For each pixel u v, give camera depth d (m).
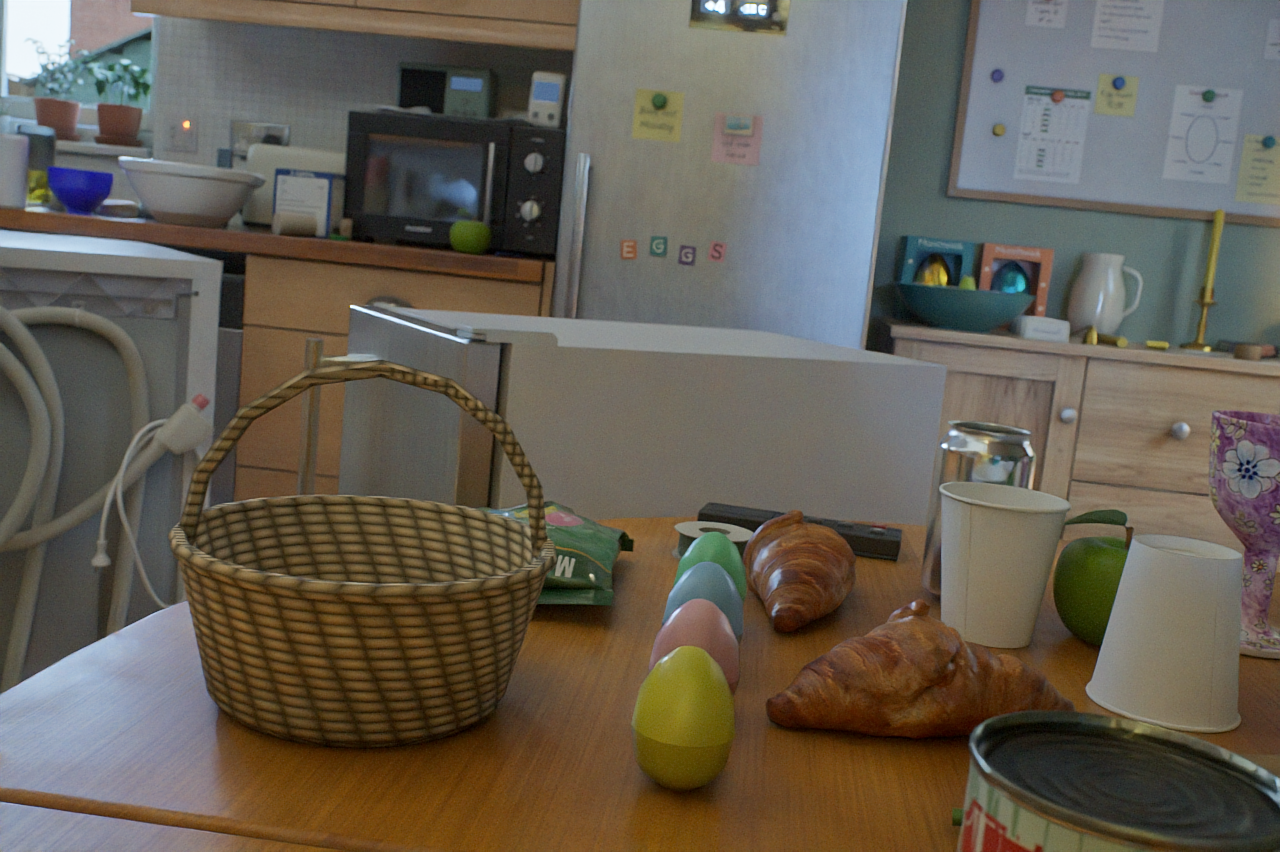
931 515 0.879
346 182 2.681
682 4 2.331
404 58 3.056
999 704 0.616
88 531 1.896
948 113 2.952
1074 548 0.813
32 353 1.764
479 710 0.569
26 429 1.827
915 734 0.610
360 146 2.668
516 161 2.640
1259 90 2.871
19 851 0.433
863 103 2.322
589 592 0.756
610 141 2.375
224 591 0.524
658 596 0.825
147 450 1.876
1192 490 2.570
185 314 1.916
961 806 0.545
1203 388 2.542
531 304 2.500
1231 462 0.819
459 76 2.886
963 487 0.832
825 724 0.607
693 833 0.496
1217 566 0.667
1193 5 2.862
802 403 1.383
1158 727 0.339
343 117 3.089
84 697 0.570
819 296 2.374
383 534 0.669
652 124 2.363
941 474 0.868
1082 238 2.958
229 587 0.521
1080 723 0.344
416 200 2.680
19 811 0.461
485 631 0.547
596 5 2.346
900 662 0.605
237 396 2.593
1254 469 0.807
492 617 0.546
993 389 2.591
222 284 2.561
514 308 2.504
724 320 2.397
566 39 2.690
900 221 2.994
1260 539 0.827
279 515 0.646
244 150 3.114
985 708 0.613
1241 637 0.834
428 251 2.490
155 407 1.916
